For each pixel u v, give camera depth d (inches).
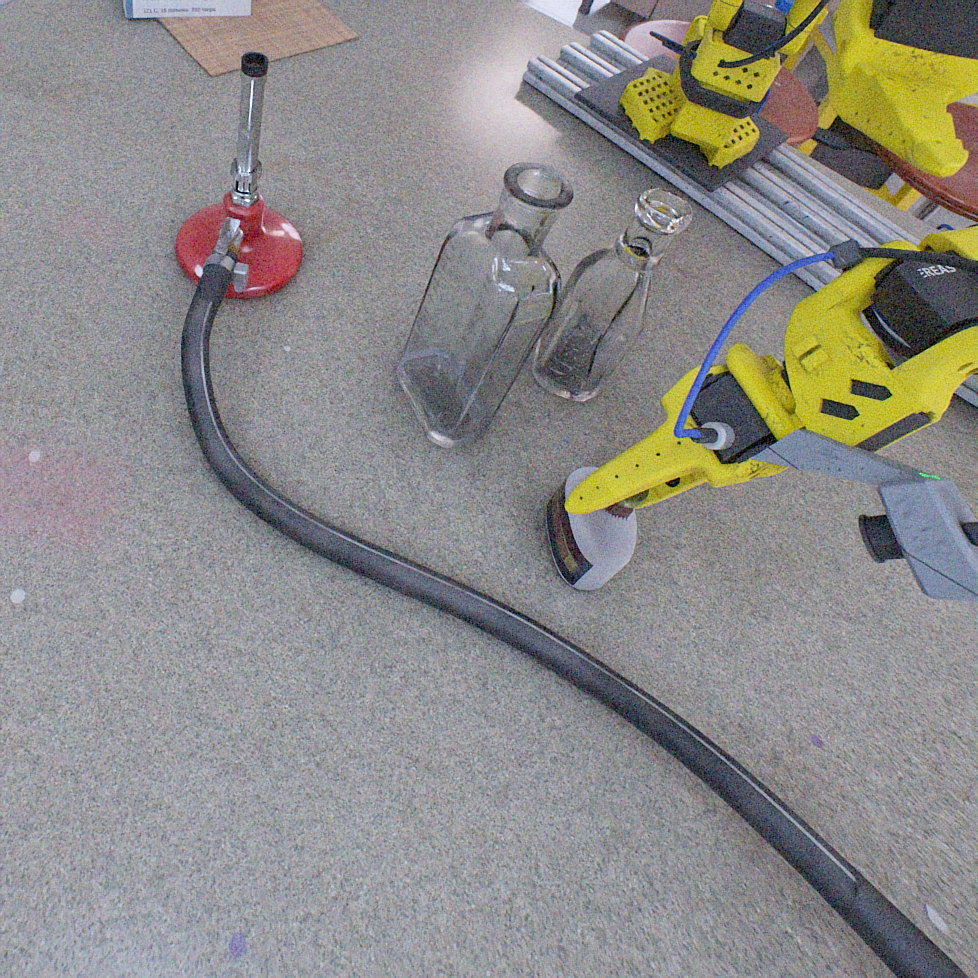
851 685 14.05
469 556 14.90
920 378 10.75
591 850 11.74
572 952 10.99
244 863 11.06
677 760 12.76
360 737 12.49
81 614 13.23
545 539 15.34
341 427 16.46
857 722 13.65
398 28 28.16
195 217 19.50
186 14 26.47
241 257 18.52
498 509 15.66
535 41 28.87
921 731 13.80
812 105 50.32
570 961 10.94
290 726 12.47
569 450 16.84
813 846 10.73
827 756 13.20
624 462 12.92
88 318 17.51
